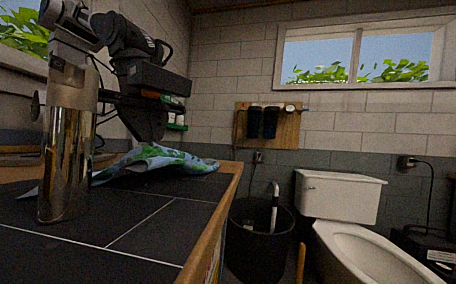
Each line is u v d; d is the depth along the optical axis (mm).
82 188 97
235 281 723
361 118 985
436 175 908
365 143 981
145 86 153
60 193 88
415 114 929
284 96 1079
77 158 92
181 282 57
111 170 165
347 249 727
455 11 879
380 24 990
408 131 936
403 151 941
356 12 993
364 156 982
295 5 1066
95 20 208
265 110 996
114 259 65
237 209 1048
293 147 1052
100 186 158
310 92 1047
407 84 920
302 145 1055
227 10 1161
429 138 915
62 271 58
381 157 963
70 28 285
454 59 901
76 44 309
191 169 199
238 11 1146
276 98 1090
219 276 438
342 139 1007
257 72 1117
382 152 962
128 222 93
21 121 378
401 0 944
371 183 792
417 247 721
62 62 89
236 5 1132
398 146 946
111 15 181
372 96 974
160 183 180
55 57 85
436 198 908
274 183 1017
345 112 1004
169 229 89
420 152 924
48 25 271
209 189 168
